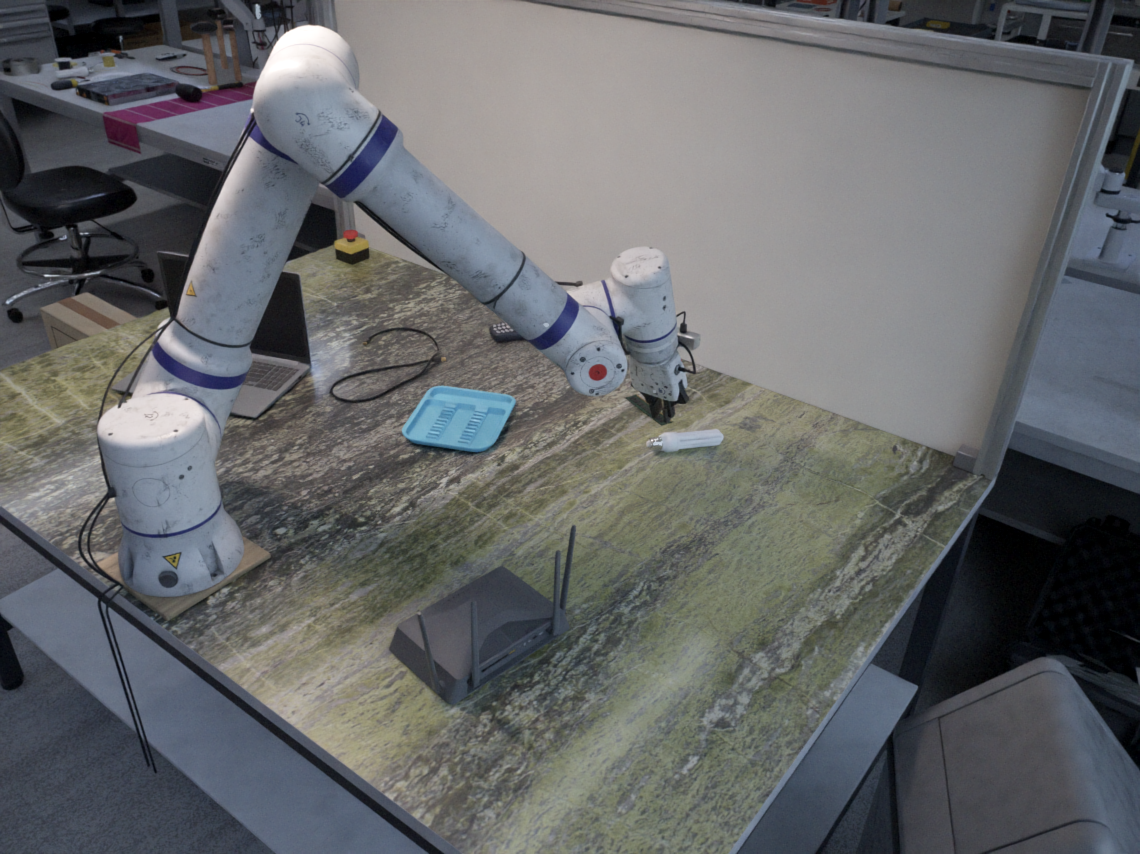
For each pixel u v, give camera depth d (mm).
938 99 1737
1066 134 1636
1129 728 2120
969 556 3008
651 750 1369
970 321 1870
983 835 1332
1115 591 2504
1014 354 1805
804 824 1930
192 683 2202
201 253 1535
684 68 2014
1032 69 1591
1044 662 1467
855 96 1824
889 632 1609
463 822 1266
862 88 1810
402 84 2519
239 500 1833
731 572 1690
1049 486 2829
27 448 1963
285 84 1264
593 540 1756
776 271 2082
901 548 1755
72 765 2295
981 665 2625
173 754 2038
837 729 2130
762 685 1474
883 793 1628
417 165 1378
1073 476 2874
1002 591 2876
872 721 2151
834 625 1586
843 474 1946
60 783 2253
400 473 1917
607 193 2267
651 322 1690
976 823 1354
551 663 1503
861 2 5700
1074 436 2044
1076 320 2512
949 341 1912
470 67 2358
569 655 1518
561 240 2412
